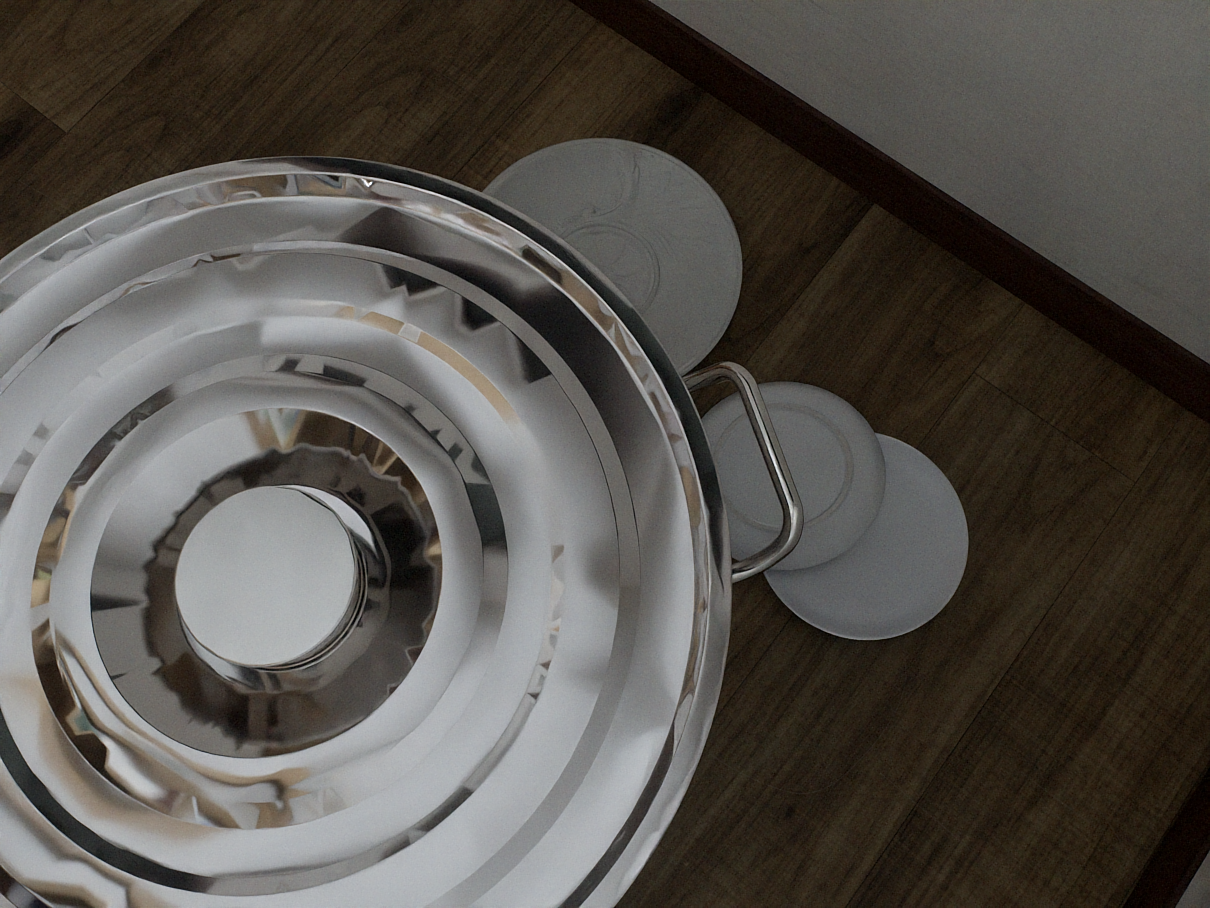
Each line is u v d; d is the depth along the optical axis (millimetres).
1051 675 894
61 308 575
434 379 561
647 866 859
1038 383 965
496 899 489
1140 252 855
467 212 575
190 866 496
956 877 852
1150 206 811
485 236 581
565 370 558
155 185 580
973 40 798
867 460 915
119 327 567
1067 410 957
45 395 558
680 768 491
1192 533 925
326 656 544
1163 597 910
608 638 516
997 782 871
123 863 495
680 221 996
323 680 541
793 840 862
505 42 1076
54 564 533
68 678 517
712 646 506
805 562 897
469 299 567
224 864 496
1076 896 846
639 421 551
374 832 499
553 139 1044
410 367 563
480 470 546
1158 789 867
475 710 513
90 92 1069
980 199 929
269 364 562
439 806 501
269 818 500
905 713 888
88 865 493
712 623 509
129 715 512
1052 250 920
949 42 815
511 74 1065
